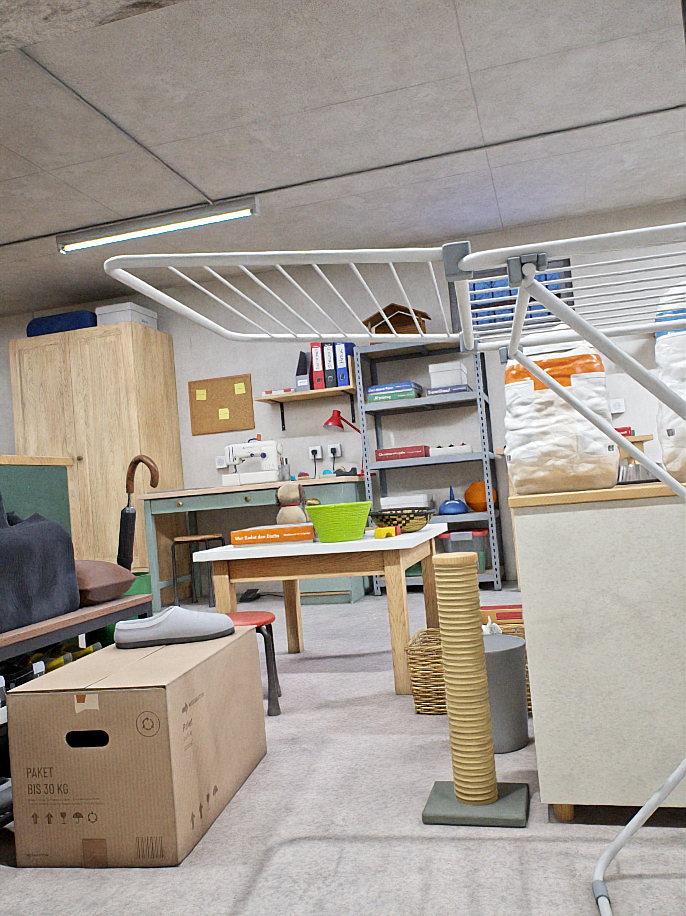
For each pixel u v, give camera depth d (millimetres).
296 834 1486
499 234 5012
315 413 5341
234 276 5514
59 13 2020
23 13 2008
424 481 5119
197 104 3106
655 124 3642
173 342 5657
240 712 1799
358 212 4460
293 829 1510
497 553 4533
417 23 2689
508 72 3064
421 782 1694
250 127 3335
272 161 3689
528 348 1548
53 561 1848
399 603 2428
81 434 5186
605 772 1408
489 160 3891
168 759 1397
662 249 4734
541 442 1516
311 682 2687
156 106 3095
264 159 3660
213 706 1629
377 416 5208
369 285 5249
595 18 2749
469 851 1358
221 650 1709
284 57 2827
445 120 3423
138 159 3548
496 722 1827
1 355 6076
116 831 1409
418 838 1425
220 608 2599
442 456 4637
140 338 5204
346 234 4822
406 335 1313
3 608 1655
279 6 2532
